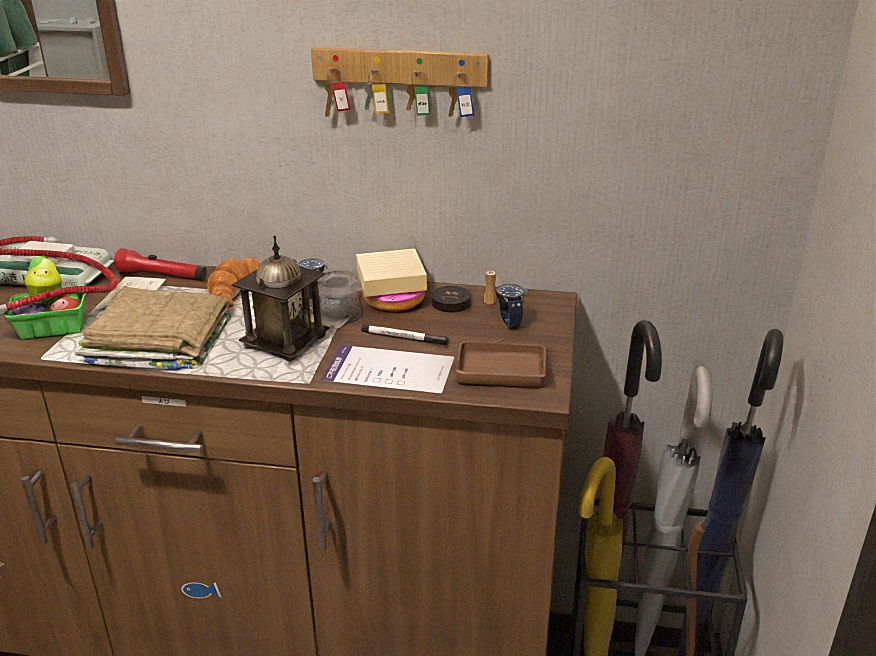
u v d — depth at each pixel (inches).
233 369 51.72
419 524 54.26
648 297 59.94
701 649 71.98
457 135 56.54
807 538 50.81
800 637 50.66
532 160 56.55
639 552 71.04
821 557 47.92
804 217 55.53
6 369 52.85
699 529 58.76
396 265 57.91
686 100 53.19
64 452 56.10
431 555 55.37
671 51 51.96
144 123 59.62
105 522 58.64
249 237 62.62
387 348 53.79
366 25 54.06
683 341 61.15
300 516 55.54
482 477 51.67
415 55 54.00
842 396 46.49
